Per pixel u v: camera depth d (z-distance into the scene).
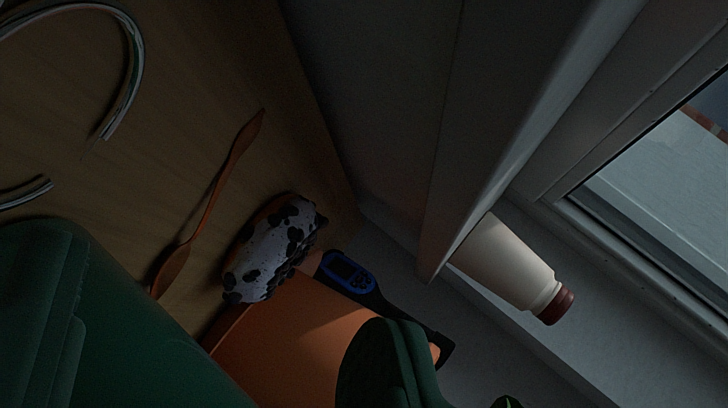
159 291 0.357
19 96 0.181
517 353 0.903
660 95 0.383
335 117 0.475
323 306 0.545
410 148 0.391
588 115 0.447
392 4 0.229
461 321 0.913
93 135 0.222
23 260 0.116
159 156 0.270
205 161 0.310
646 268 0.680
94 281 0.215
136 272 0.332
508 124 0.152
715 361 0.727
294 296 0.545
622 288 0.745
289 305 0.537
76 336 0.109
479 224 0.613
